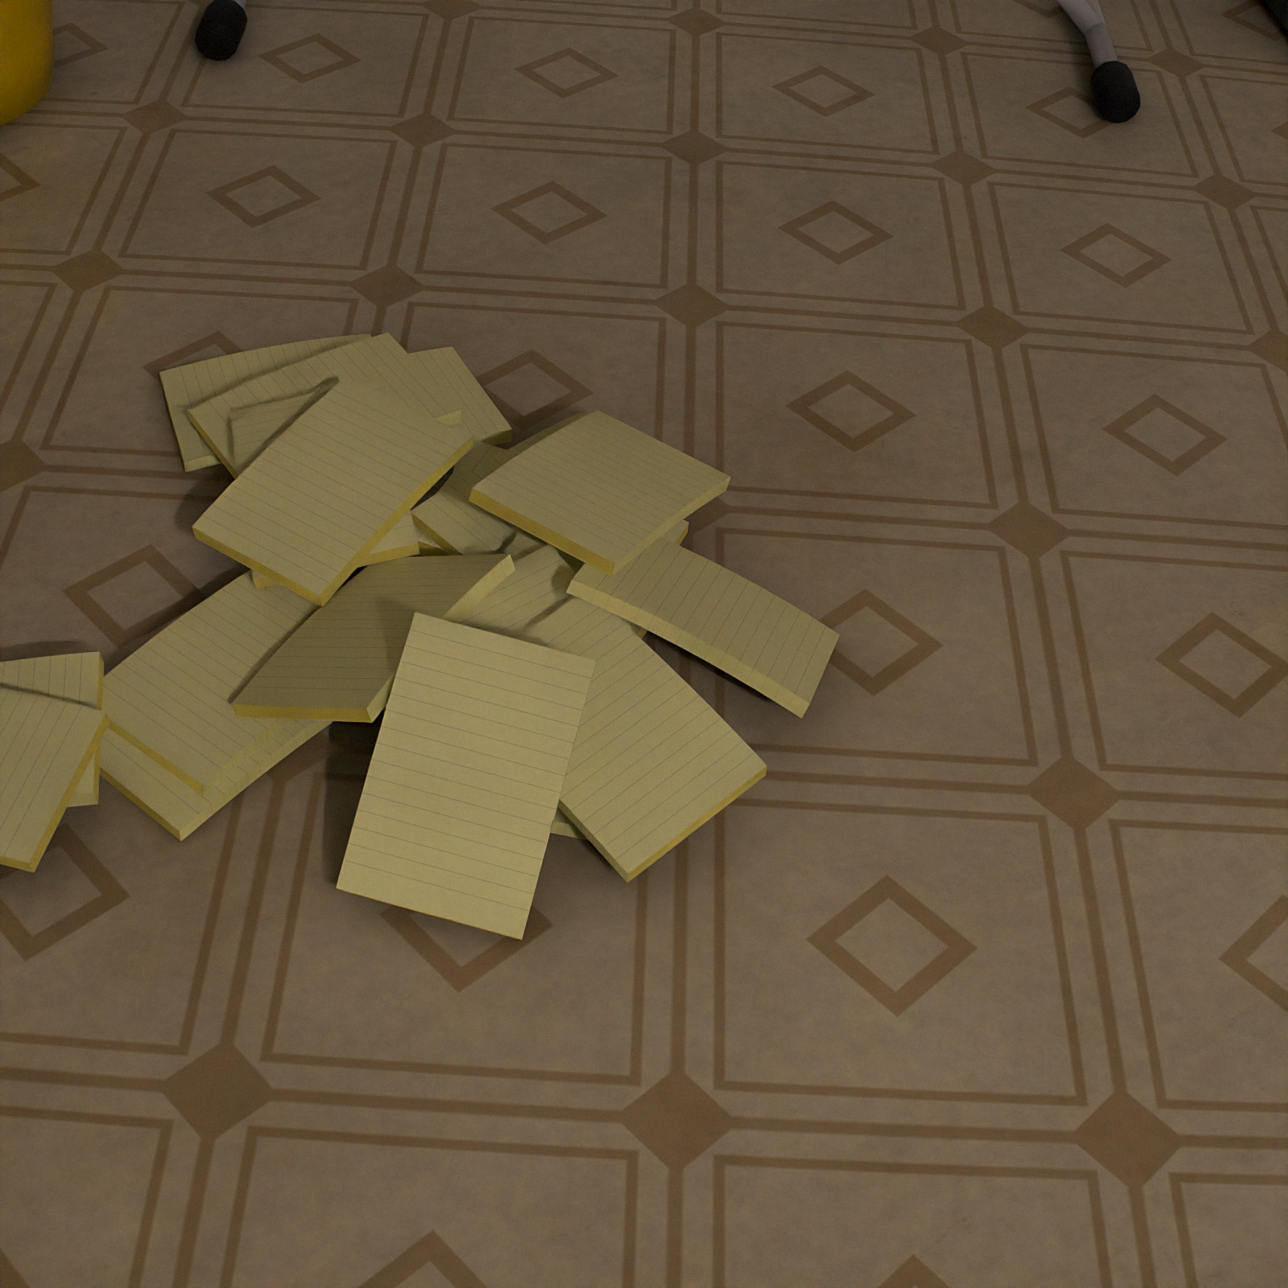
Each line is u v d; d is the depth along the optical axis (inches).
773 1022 38.77
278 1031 37.81
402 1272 34.34
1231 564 49.70
